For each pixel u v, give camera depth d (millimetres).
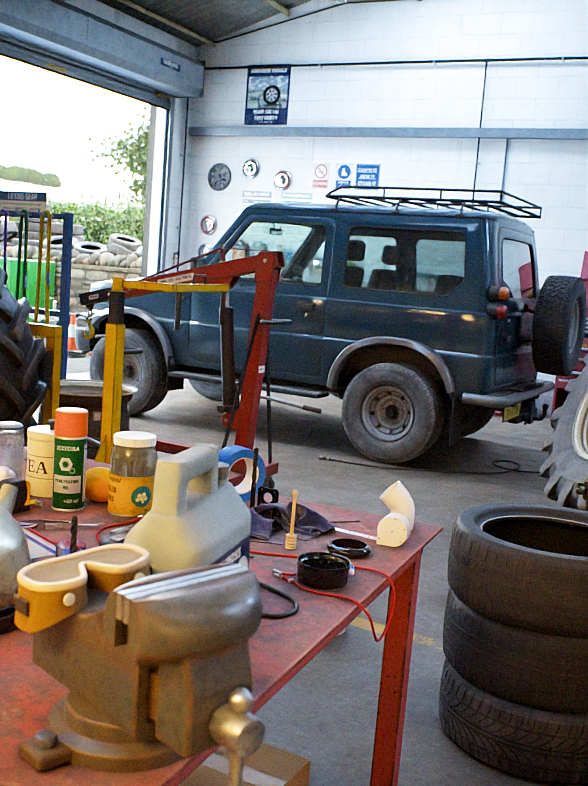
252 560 1570
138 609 815
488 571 2541
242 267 5106
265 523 1716
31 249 14757
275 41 10702
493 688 2560
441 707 2774
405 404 6645
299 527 1762
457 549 2684
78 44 8628
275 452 6777
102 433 4516
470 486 6152
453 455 7196
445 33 9786
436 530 1846
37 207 6241
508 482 6368
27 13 7960
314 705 2884
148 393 7642
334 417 8607
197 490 1219
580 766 2488
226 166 11138
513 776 2548
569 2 9182
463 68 9735
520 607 2483
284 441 7231
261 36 10778
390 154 10197
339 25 10323
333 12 10341
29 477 1868
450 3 9730
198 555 1101
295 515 1777
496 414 9529
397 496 1813
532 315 7156
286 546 1652
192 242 11481
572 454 5207
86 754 892
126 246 15544
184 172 11294
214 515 1178
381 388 6644
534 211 9544
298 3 10496
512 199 9635
